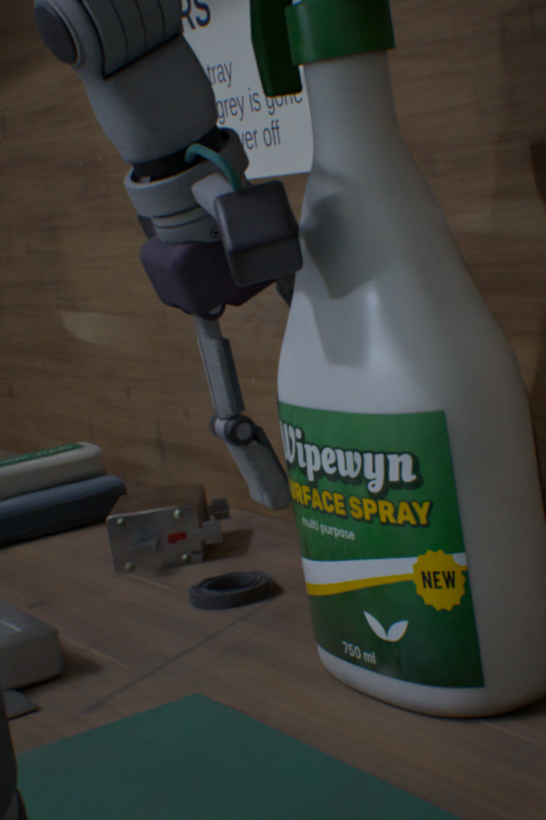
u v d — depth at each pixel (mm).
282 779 494
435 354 507
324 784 485
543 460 642
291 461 572
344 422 530
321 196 532
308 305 550
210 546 816
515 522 516
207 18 794
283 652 629
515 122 610
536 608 523
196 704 574
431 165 662
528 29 592
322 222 532
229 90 791
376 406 517
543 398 633
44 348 1090
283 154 761
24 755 551
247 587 706
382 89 529
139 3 551
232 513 881
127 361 975
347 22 518
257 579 719
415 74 658
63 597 764
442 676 524
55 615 736
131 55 562
